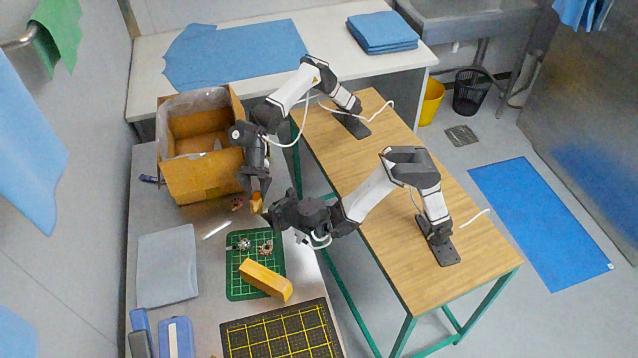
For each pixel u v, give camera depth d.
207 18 2.154
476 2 2.397
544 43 2.991
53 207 0.587
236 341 0.995
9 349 0.395
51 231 0.565
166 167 1.156
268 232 1.223
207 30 2.106
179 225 1.250
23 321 0.443
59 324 0.790
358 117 1.545
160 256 1.168
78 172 1.074
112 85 1.568
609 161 1.977
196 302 1.073
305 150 2.607
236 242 1.201
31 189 0.532
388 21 2.011
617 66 1.805
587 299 1.846
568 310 1.815
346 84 2.770
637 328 1.726
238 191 1.329
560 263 1.988
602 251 2.022
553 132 2.343
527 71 2.790
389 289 1.934
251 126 1.061
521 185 2.356
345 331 1.798
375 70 1.813
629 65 1.738
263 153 1.121
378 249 1.197
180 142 1.501
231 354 0.973
